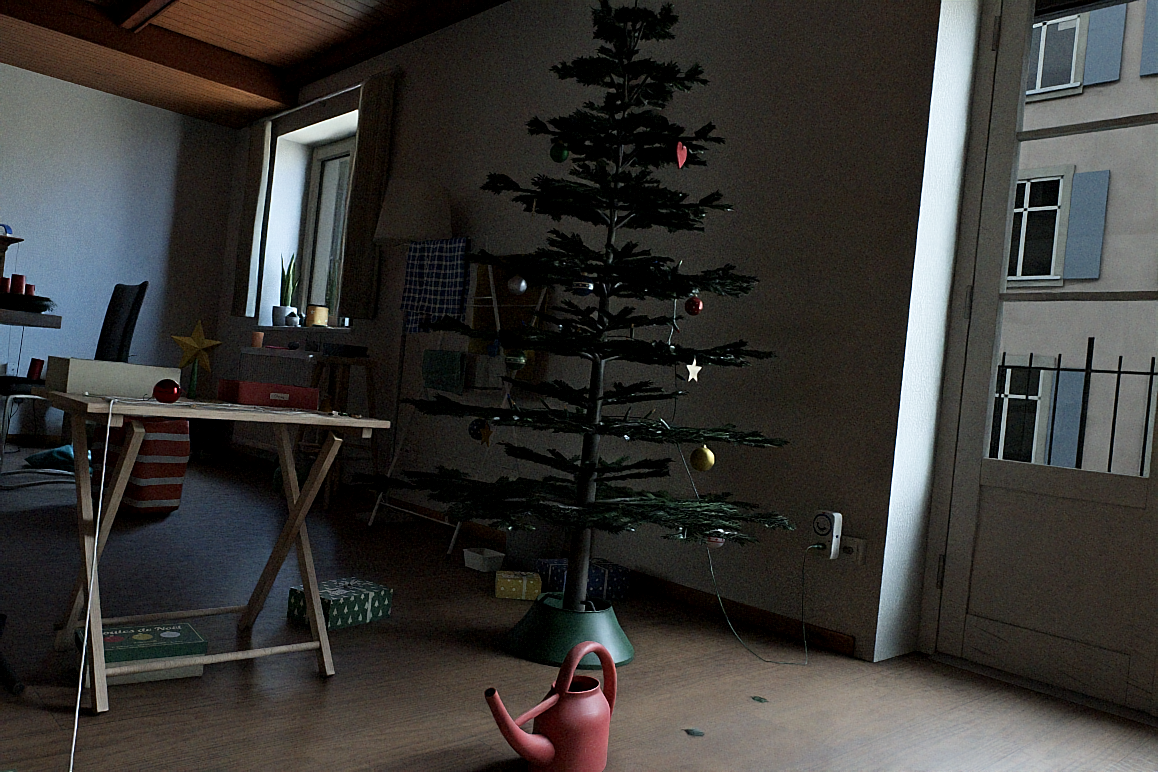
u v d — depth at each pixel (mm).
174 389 1660
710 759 1638
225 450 5820
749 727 1824
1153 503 2189
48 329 5422
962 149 2575
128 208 5686
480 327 3755
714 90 2992
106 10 4679
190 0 4466
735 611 2750
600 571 2807
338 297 4655
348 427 1914
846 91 2617
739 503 2504
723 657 2317
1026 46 2517
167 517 3458
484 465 3770
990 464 2485
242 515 3673
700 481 2906
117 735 1480
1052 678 2326
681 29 3126
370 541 3398
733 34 2950
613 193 2084
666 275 2013
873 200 2525
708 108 3005
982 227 2553
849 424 2526
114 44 4717
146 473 3377
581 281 1991
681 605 2864
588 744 1485
